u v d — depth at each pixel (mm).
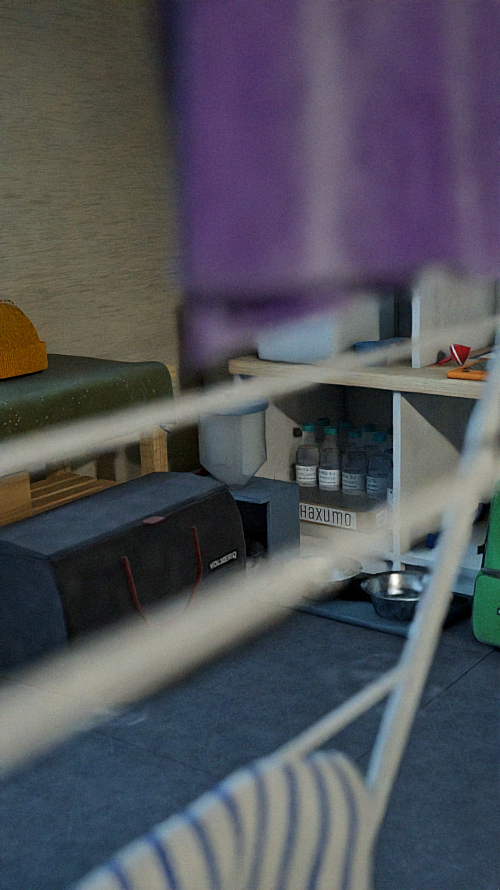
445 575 691
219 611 213
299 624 2207
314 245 315
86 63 2723
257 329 340
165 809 1579
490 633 2017
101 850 1488
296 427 2762
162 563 2066
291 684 1950
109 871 504
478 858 1445
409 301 2750
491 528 2050
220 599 216
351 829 638
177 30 302
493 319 599
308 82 300
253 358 2542
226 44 281
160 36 293
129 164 2884
